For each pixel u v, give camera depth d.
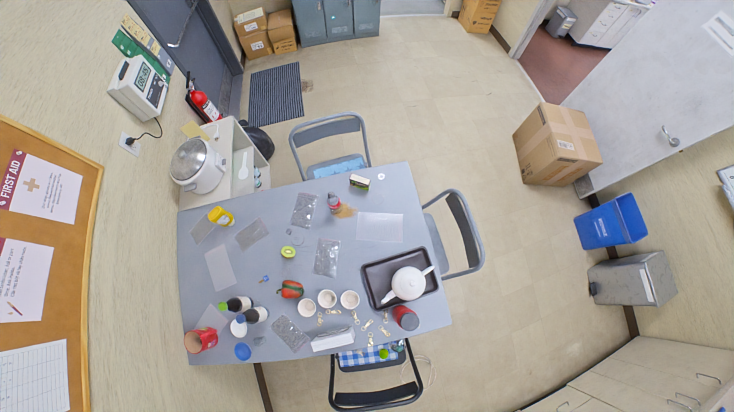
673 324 1.100
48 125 0.417
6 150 0.311
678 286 1.079
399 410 1.355
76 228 0.477
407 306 0.928
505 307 1.594
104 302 0.523
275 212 1.043
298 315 0.907
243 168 1.474
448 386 1.411
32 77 0.368
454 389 1.402
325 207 1.055
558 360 1.434
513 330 1.534
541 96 2.280
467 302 1.613
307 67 2.306
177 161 0.920
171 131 1.060
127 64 0.674
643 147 1.175
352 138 2.020
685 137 0.890
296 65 2.311
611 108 1.377
